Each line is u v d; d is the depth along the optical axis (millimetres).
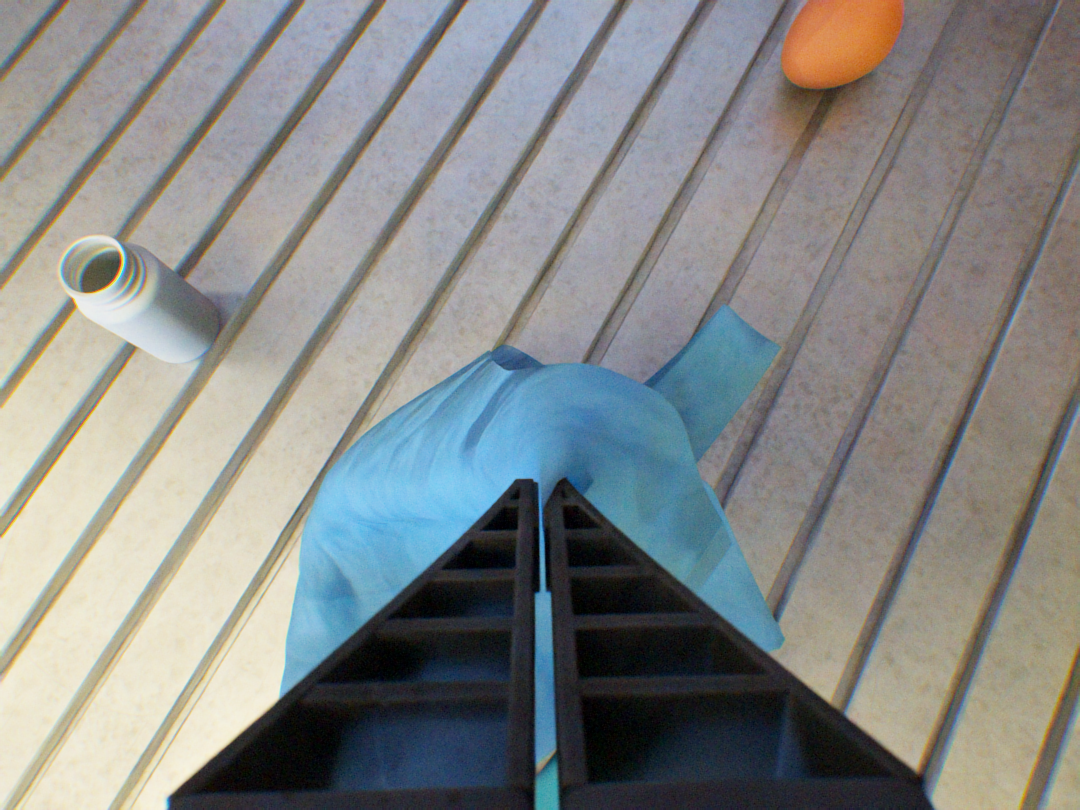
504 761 86
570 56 470
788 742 84
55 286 441
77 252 355
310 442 411
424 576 109
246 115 468
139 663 383
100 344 431
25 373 438
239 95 472
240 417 416
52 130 470
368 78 471
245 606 398
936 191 436
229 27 486
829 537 387
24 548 401
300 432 412
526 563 112
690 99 459
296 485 405
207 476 408
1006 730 360
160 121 469
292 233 446
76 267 358
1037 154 440
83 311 360
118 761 372
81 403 423
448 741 85
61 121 472
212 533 400
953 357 410
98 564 398
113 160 463
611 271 431
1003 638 371
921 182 438
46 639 388
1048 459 403
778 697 83
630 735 85
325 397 417
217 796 69
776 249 430
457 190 448
